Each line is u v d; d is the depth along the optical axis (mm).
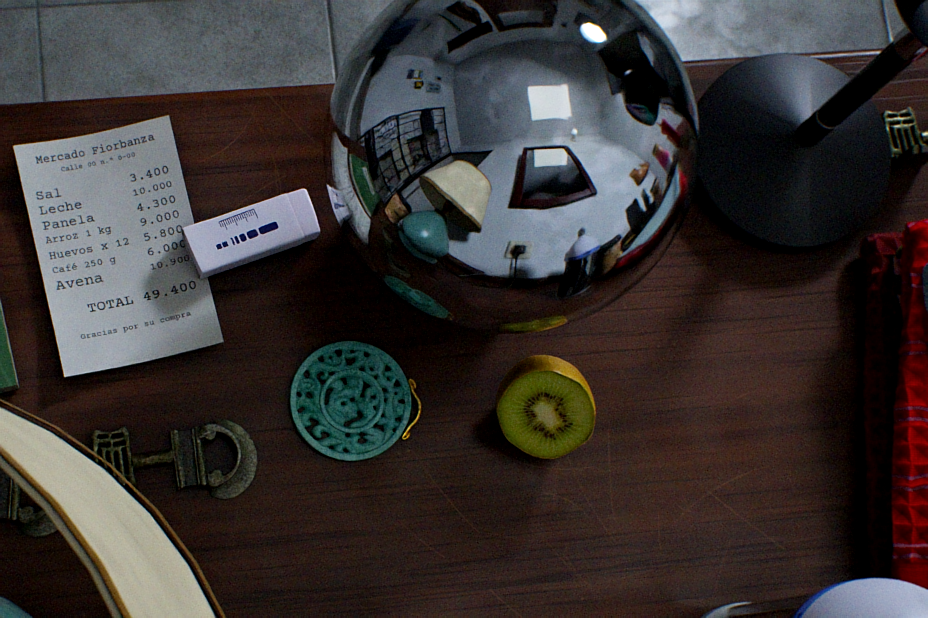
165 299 691
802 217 709
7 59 1554
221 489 673
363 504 681
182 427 681
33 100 1547
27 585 661
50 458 374
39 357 682
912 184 736
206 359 688
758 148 708
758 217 710
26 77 1551
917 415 678
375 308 700
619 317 709
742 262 720
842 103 657
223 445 681
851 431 708
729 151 712
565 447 674
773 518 696
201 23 1580
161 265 695
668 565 687
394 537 679
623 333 708
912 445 675
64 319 682
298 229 692
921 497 670
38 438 408
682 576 686
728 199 711
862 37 1642
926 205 735
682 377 706
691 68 739
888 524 689
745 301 716
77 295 688
